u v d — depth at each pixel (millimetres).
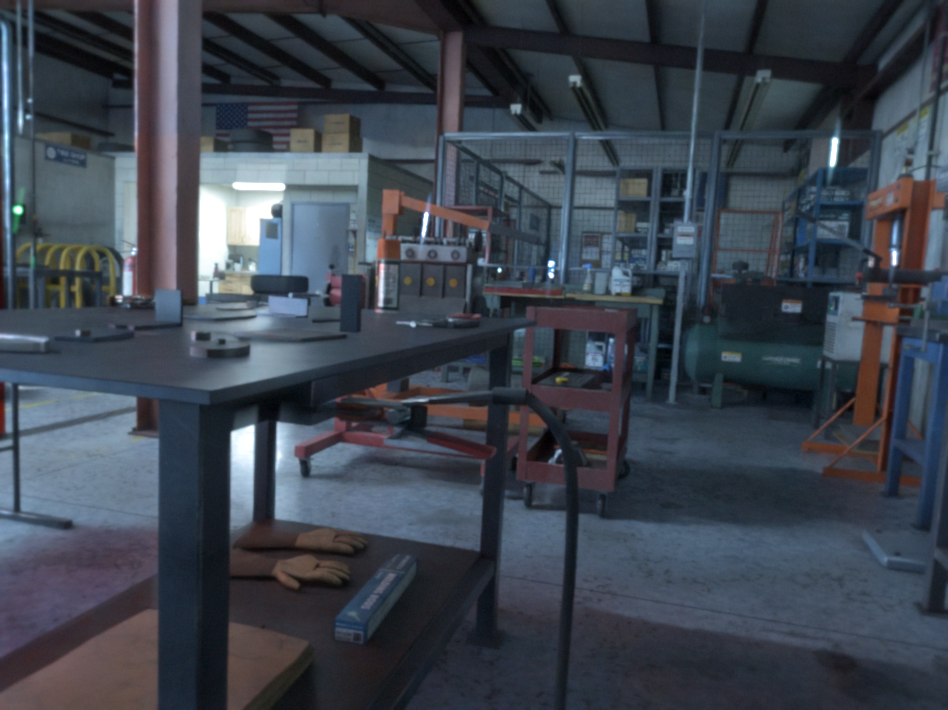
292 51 12467
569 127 13084
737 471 3958
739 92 9004
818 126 9350
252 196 14786
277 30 11268
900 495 3641
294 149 11292
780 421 5596
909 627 2169
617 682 1785
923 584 2506
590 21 7807
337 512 2941
